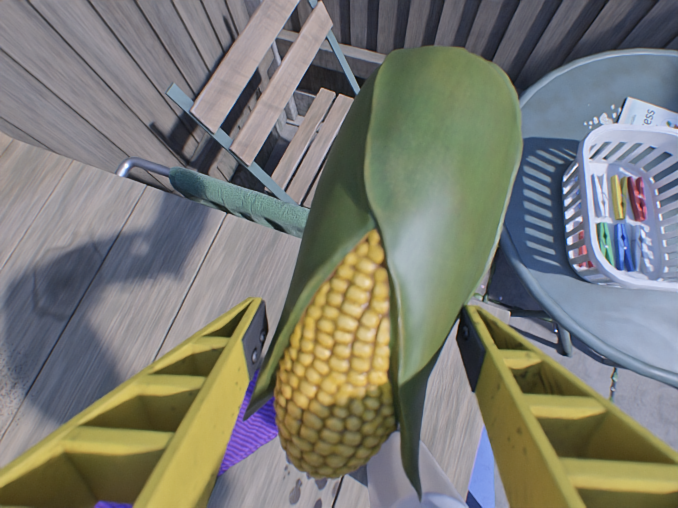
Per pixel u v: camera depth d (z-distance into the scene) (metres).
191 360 0.086
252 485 0.336
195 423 0.064
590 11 0.733
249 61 0.615
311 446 0.088
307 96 1.315
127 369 0.375
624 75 0.597
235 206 0.487
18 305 0.403
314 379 0.085
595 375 1.109
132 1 0.652
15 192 0.447
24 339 0.391
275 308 0.385
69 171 0.452
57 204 0.439
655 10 0.685
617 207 0.517
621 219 0.515
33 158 0.461
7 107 0.514
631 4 0.693
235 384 0.084
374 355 0.083
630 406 1.078
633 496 0.056
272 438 0.343
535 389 0.082
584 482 0.055
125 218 0.428
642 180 0.525
